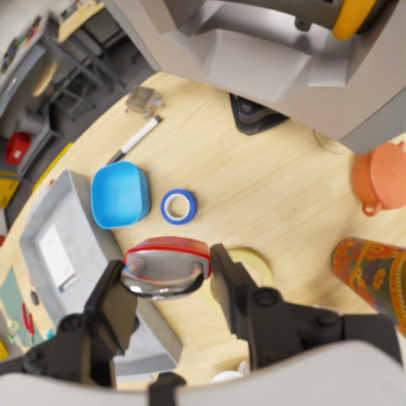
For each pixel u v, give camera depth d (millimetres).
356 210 219
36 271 327
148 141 296
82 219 320
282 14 108
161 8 92
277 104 150
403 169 154
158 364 243
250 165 257
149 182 292
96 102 1418
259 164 254
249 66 138
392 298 84
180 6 100
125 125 309
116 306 65
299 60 111
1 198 1530
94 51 1327
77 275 322
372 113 85
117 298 69
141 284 65
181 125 283
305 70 111
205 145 273
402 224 195
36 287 304
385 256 117
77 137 1449
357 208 218
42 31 511
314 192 235
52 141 1557
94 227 263
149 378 227
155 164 291
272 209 248
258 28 113
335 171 228
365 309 203
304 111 136
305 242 236
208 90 276
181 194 259
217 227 265
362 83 70
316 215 234
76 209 325
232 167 263
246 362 234
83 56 1301
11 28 469
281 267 242
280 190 247
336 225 226
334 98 99
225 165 265
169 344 236
